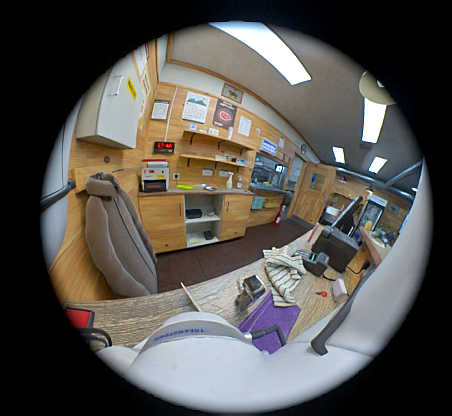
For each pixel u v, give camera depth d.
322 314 0.158
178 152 1.028
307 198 2.812
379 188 1.612
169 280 0.905
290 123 1.594
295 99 0.871
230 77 0.690
